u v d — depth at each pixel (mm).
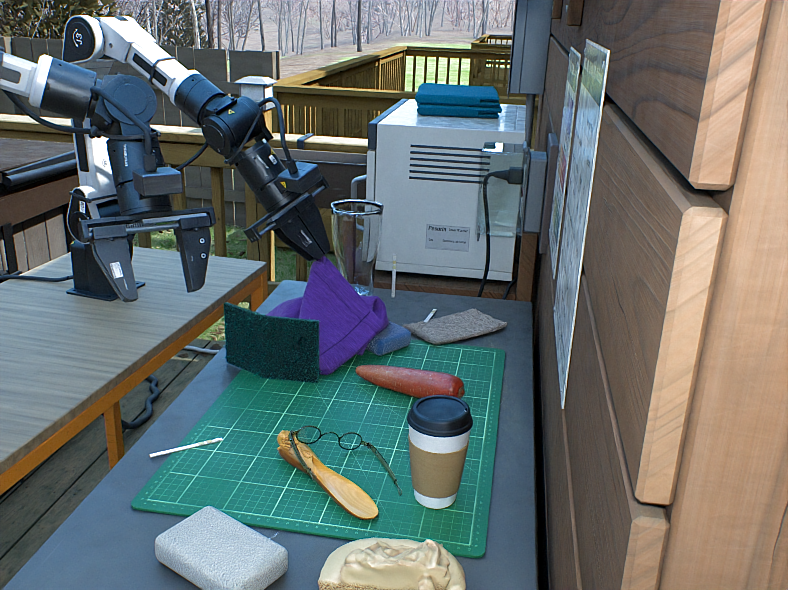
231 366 1091
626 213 446
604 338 490
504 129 1418
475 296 1484
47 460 2445
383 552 659
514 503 814
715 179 293
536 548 751
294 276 5256
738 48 277
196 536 703
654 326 337
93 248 873
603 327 500
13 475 847
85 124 1182
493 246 1479
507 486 842
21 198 2117
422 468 772
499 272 1496
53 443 907
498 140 1409
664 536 350
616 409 419
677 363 320
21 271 2152
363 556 646
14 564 2000
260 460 866
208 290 1319
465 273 1507
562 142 1078
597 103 646
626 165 464
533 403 1024
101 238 853
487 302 1365
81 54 1114
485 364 1120
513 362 1137
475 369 1103
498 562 727
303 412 970
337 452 887
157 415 2720
